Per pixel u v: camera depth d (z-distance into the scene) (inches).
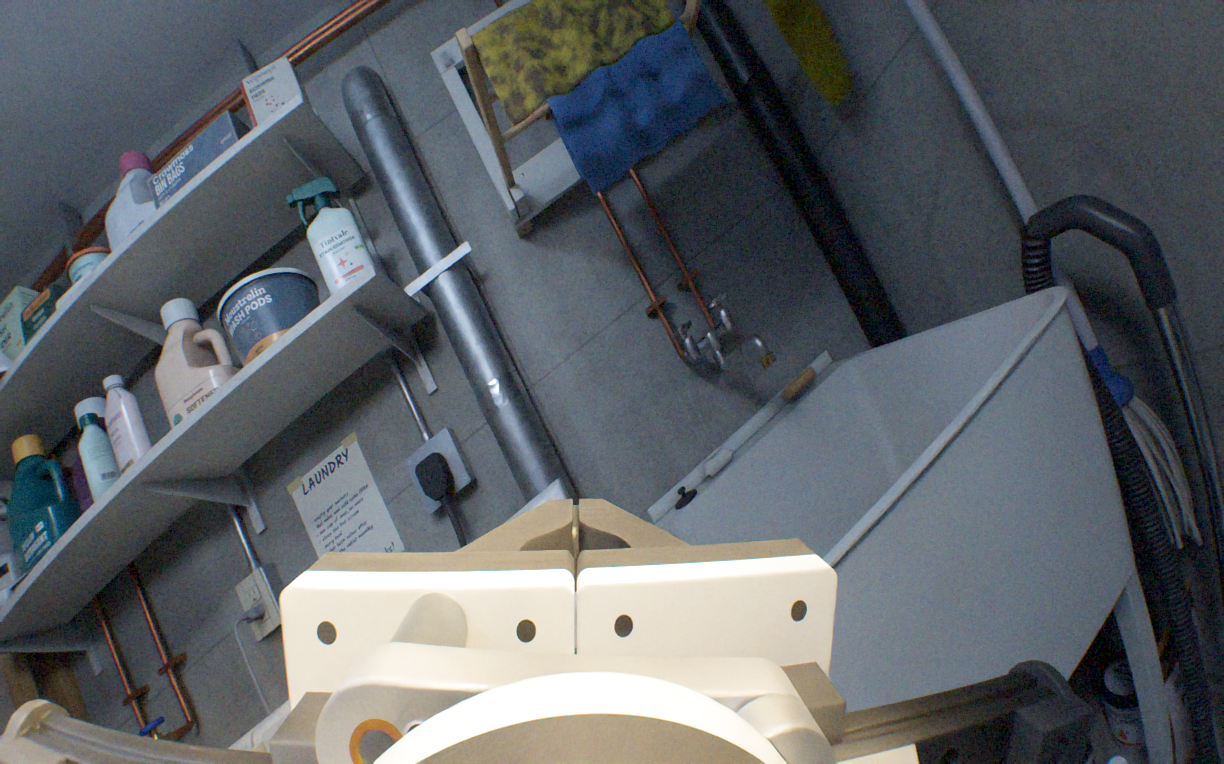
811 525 33.63
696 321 39.08
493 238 38.37
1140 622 17.15
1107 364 21.60
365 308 28.75
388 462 35.71
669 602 2.27
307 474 34.98
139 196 29.03
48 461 26.52
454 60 37.21
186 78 34.95
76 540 23.70
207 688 32.45
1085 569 16.39
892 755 2.05
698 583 2.28
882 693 14.88
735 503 33.68
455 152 38.91
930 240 32.76
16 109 24.75
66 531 25.68
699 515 33.44
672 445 37.78
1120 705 23.87
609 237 39.23
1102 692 25.43
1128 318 21.29
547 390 37.40
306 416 35.51
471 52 21.63
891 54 28.74
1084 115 19.53
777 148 38.98
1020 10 20.24
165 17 30.24
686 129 30.36
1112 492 16.81
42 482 26.57
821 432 34.79
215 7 32.63
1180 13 12.93
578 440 37.18
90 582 28.57
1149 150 17.08
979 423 15.95
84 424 25.44
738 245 40.16
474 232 38.29
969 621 15.48
